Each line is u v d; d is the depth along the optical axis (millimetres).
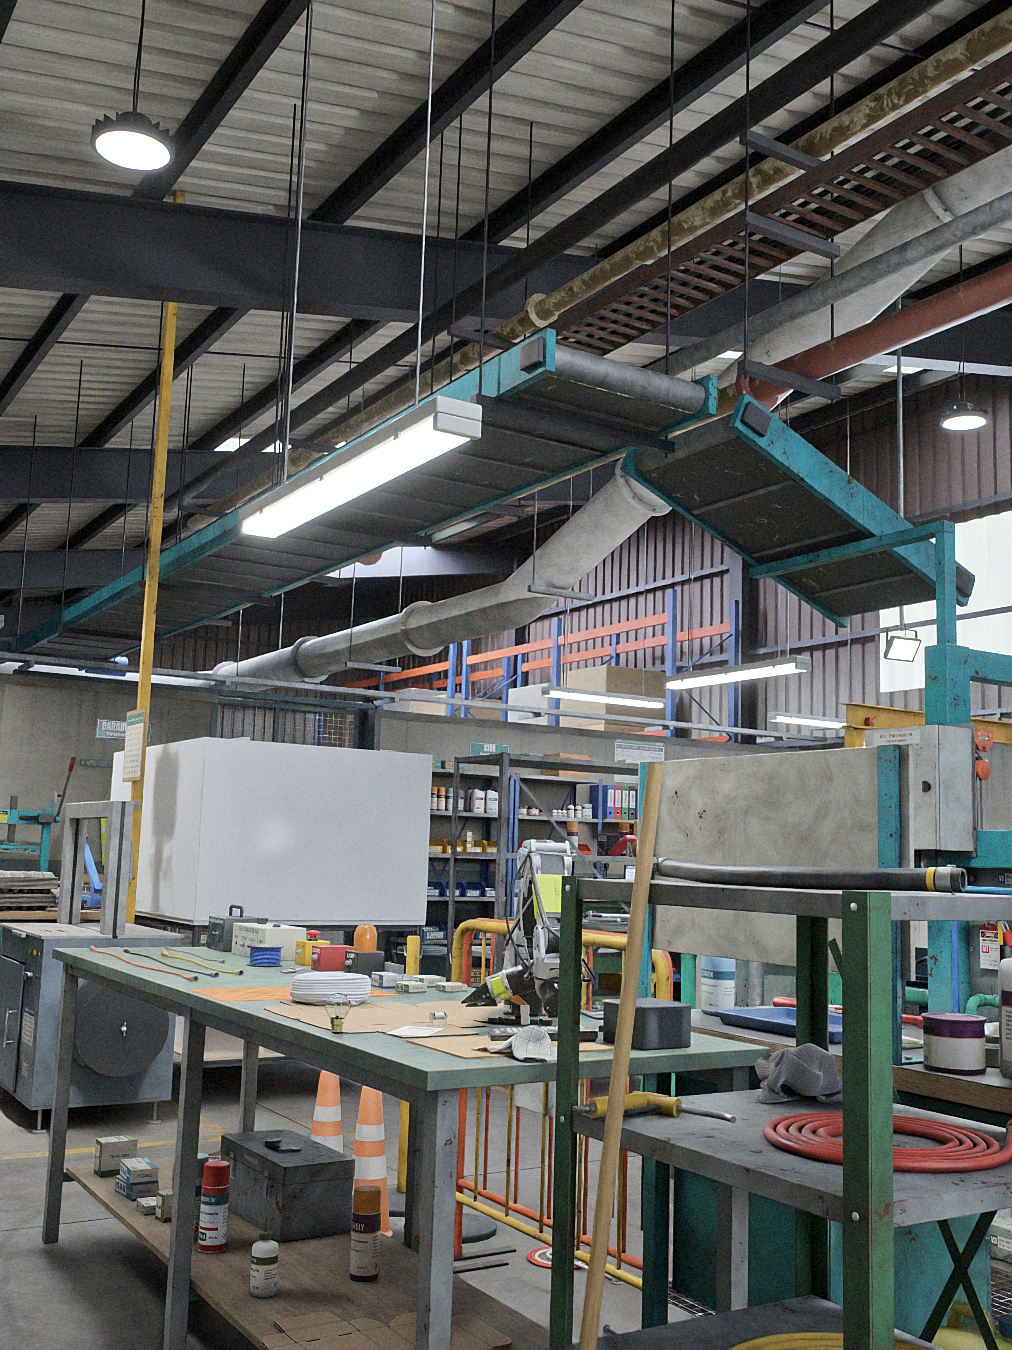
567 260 8098
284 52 5765
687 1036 2312
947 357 10018
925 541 4957
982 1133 1813
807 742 14252
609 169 7318
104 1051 5265
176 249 6768
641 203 7847
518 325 6279
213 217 6891
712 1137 1802
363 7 5462
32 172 6635
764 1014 2750
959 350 10104
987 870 4297
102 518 15259
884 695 13557
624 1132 1847
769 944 2477
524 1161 5117
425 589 22665
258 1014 2587
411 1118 3292
